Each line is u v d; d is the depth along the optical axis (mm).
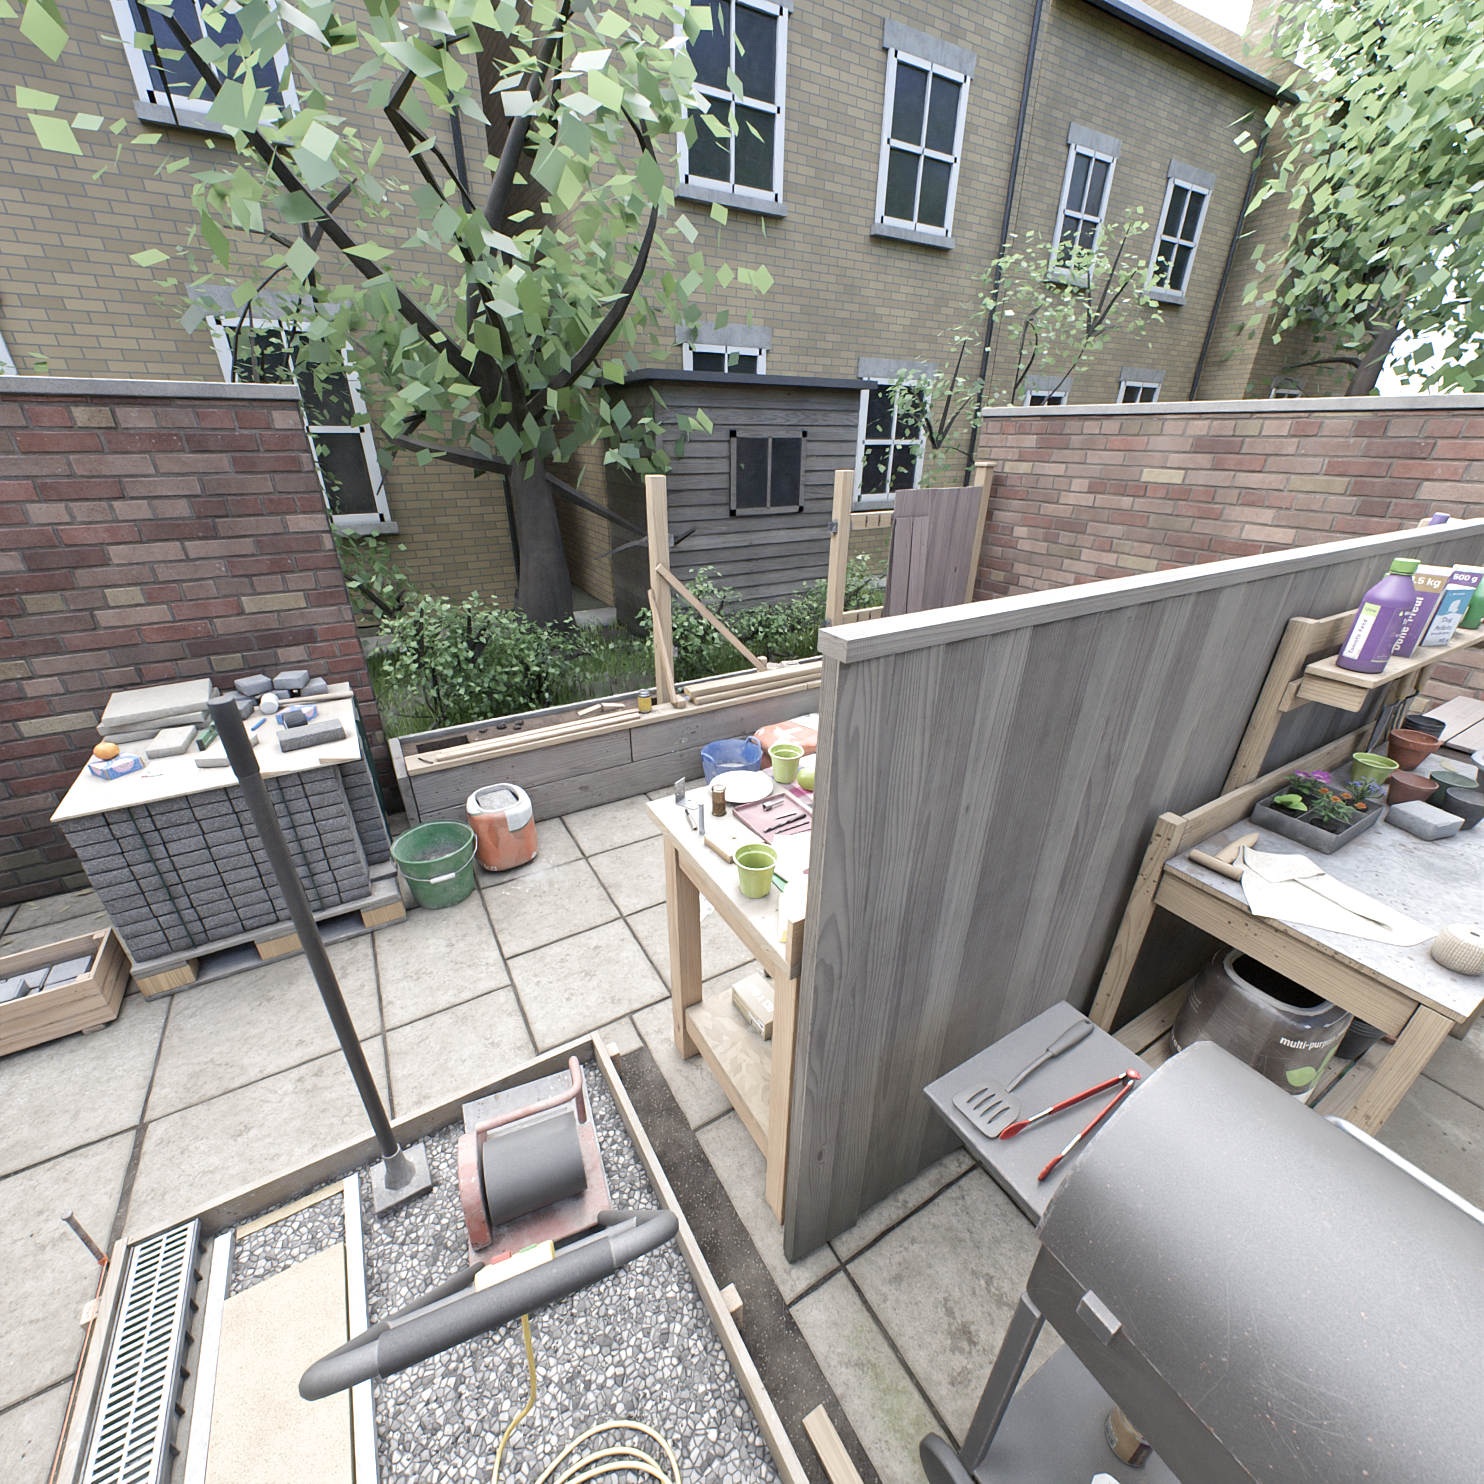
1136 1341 729
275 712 2551
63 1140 1739
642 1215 861
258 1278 1426
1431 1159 1718
